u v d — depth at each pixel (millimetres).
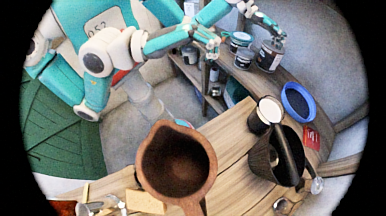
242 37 410
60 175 288
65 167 400
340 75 171
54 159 328
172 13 242
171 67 1470
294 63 373
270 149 261
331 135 226
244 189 220
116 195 214
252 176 236
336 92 211
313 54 260
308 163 213
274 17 327
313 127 264
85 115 193
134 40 100
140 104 402
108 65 107
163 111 538
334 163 123
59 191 201
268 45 331
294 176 130
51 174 215
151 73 1359
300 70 359
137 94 372
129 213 187
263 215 166
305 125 272
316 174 177
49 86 98
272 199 187
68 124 636
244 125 314
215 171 113
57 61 97
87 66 97
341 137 178
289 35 320
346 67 132
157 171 166
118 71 239
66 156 468
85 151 727
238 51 387
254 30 476
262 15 179
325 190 106
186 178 242
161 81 1564
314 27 192
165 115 580
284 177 166
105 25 143
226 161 266
